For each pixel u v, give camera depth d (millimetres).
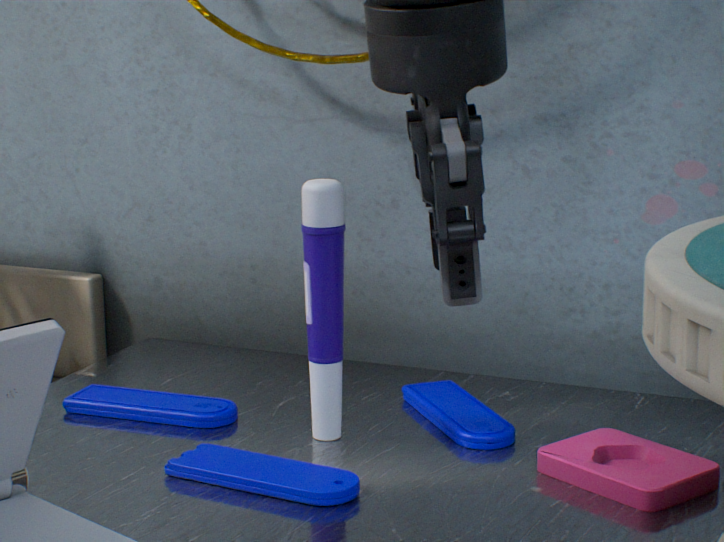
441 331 999
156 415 870
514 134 947
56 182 1101
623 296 941
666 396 914
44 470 794
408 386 912
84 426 867
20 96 1097
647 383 947
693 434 843
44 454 819
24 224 1122
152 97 1051
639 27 899
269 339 1056
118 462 805
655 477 742
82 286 1088
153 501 748
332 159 1004
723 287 525
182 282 1076
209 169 1045
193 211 1058
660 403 900
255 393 928
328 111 997
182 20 1027
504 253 968
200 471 770
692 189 908
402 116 976
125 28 1047
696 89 893
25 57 1088
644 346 943
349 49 981
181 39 1031
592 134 926
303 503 741
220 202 1047
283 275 1040
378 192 995
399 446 827
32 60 1086
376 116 983
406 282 1002
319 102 998
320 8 982
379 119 983
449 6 731
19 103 1099
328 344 821
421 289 998
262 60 1009
